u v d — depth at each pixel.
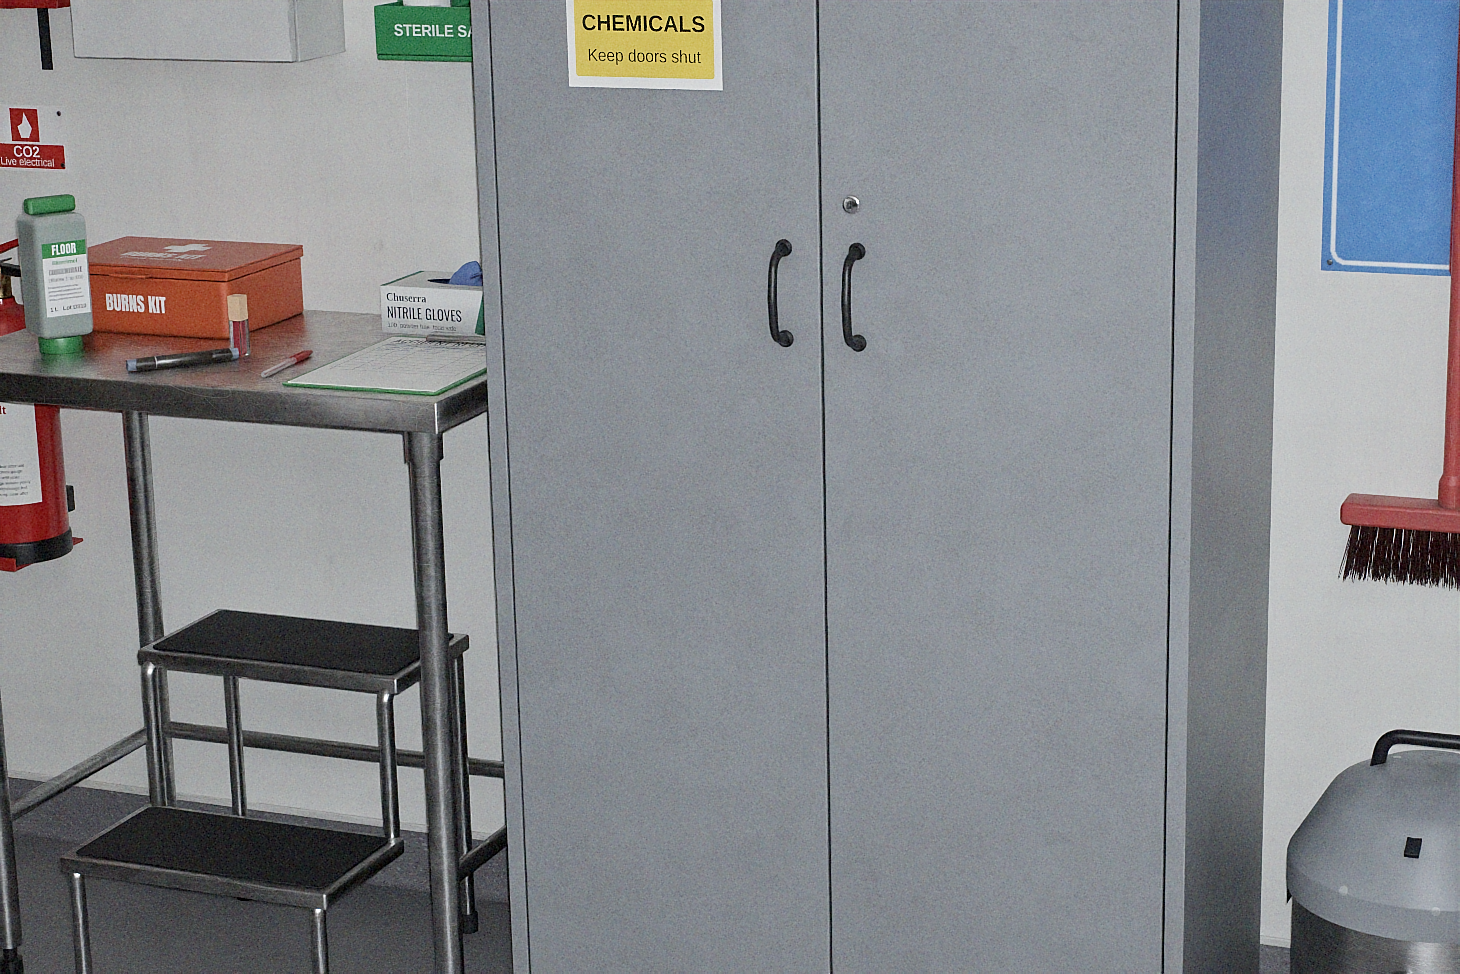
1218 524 3.481
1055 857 3.511
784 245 3.445
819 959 3.669
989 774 3.517
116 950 4.242
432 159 4.147
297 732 4.475
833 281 3.440
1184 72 3.221
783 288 3.466
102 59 4.316
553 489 3.651
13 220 4.446
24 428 4.355
